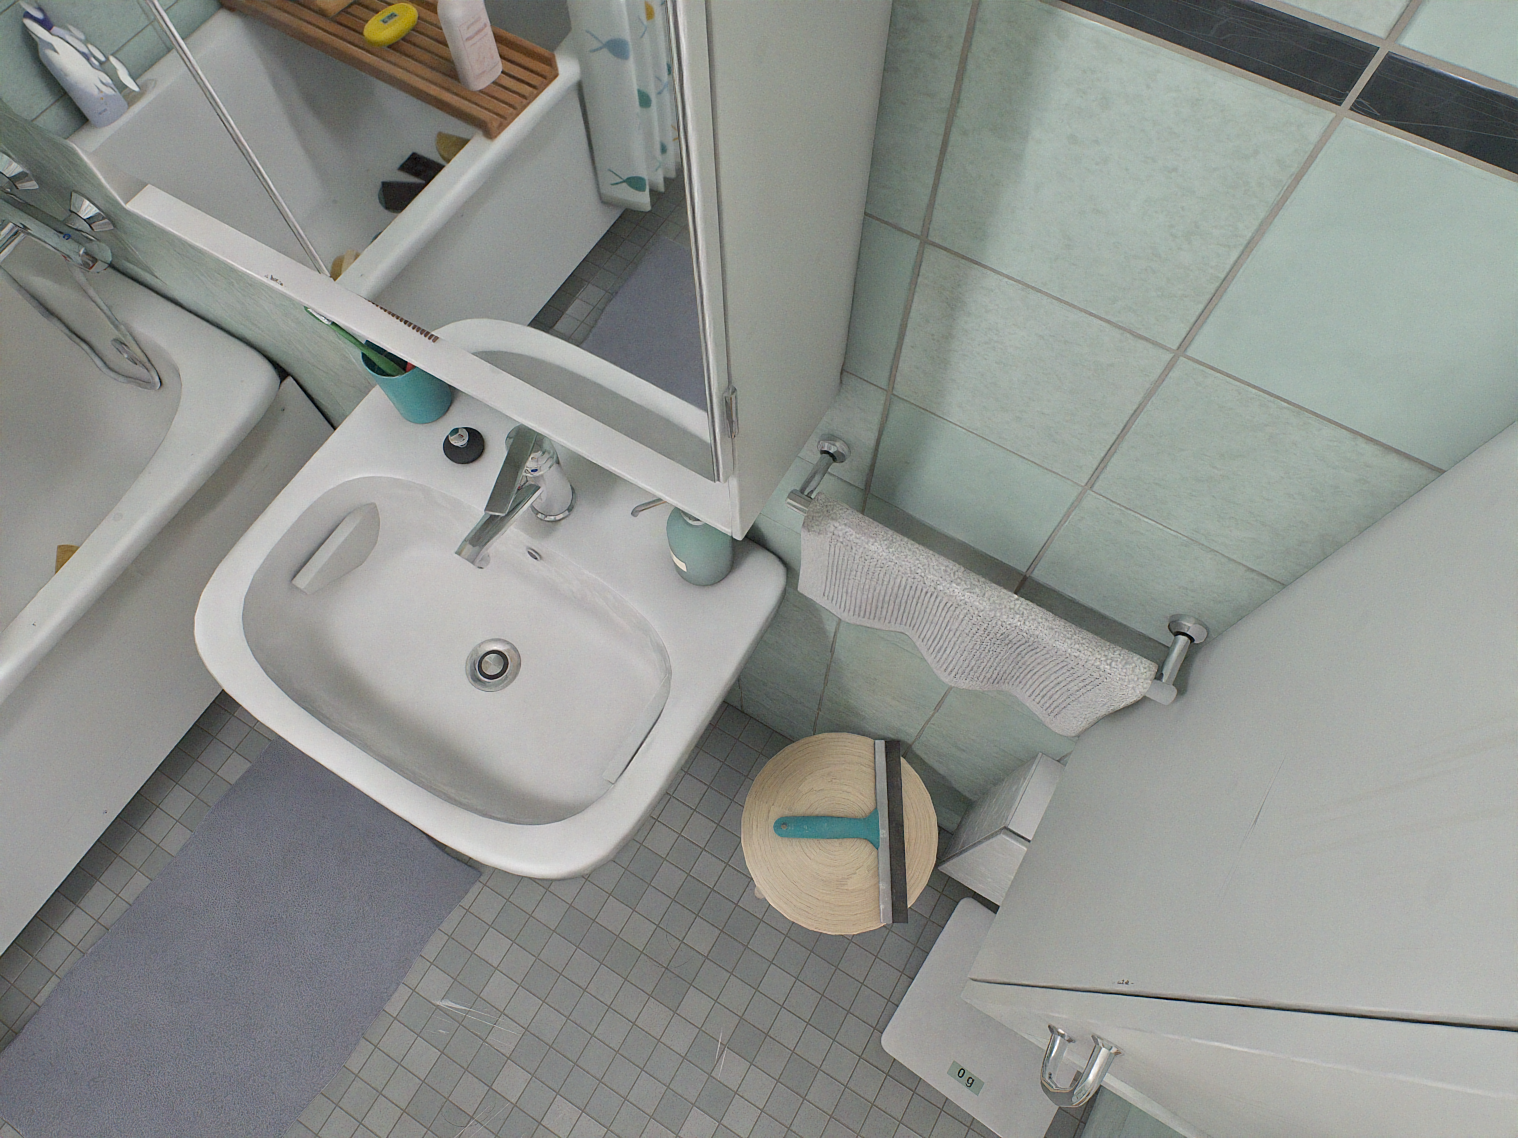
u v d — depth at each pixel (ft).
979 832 4.037
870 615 2.705
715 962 5.407
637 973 5.386
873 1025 5.275
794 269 1.530
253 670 3.201
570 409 2.222
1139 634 2.482
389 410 3.602
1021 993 2.298
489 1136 5.071
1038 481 2.147
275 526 3.411
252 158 1.688
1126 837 2.129
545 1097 5.143
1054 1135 5.060
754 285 1.404
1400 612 1.404
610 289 1.375
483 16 1.029
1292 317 1.429
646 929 5.478
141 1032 5.256
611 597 3.405
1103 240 1.498
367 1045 5.247
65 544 5.801
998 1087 5.082
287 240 1.902
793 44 1.126
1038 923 2.471
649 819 5.723
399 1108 5.125
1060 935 2.221
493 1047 5.240
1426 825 1.062
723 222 1.201
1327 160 1.207
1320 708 1.498
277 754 5.856
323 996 5.329
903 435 2.289
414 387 3.355
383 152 1.396
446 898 5.518
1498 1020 0.817
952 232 1.657
